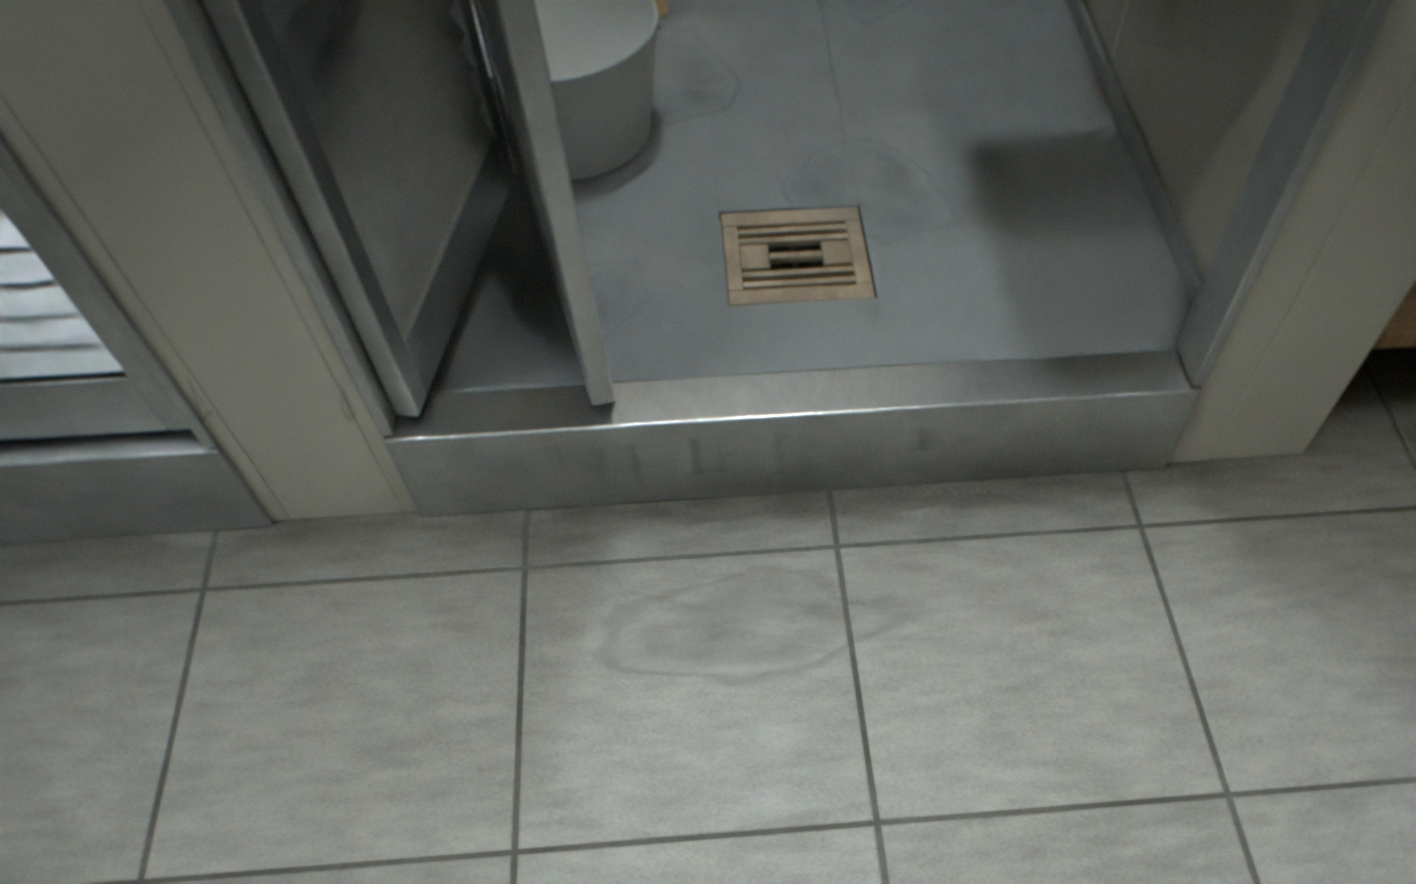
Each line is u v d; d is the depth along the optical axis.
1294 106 0.627
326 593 0.810
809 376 0.799
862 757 0.743
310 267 0.633
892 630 0.795
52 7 0.499
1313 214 0.668
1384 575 0.823
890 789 0.731
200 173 0.579
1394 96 0.601
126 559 0.825
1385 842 0.713
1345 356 0.784
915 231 0.911
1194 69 0.843
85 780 0.731
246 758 0.740
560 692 0.768
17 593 0.808
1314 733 0.754
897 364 0.807
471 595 0.809
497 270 0.884
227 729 0.751
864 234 0.913
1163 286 0.878
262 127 0.571
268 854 0.705
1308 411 0.836
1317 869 0.703
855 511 0.852
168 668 0.776
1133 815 0.722
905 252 0.898
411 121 0.715
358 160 0.652
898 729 0.754
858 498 0.858
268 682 0.771
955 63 1.036
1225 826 0.718
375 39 0.663
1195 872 0.702
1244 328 0.750
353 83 0.642
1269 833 0.716
